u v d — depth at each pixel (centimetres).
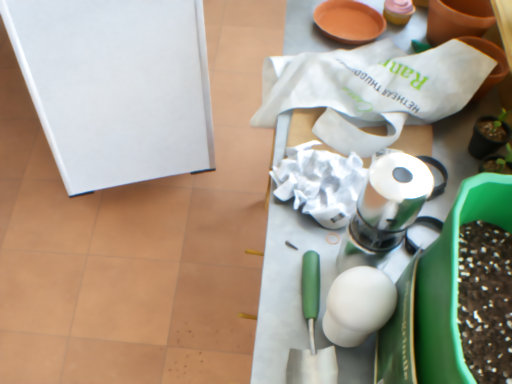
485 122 82.3
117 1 116.8
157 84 141.1
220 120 193.8
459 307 55.0
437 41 91.9
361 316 64.4
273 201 85.1
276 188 85.8
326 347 78.1
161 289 175.5
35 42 122.6
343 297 64.6
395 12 93.3
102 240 181.5
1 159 193.4
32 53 125.3
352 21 96.2
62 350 171.2
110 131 152.8
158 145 160.8
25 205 187.0
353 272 65.0
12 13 114.0
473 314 54.6
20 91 203.0
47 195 187.7
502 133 81.4
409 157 59.9
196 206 183.6
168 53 132.8
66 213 185.1
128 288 176.1
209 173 187.2
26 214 185.9
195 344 169.9
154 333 171.5
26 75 130.6
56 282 177.9
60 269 179.2
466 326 54.3
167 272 177.1
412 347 57.1
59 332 173.0
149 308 173.9
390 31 95.7
